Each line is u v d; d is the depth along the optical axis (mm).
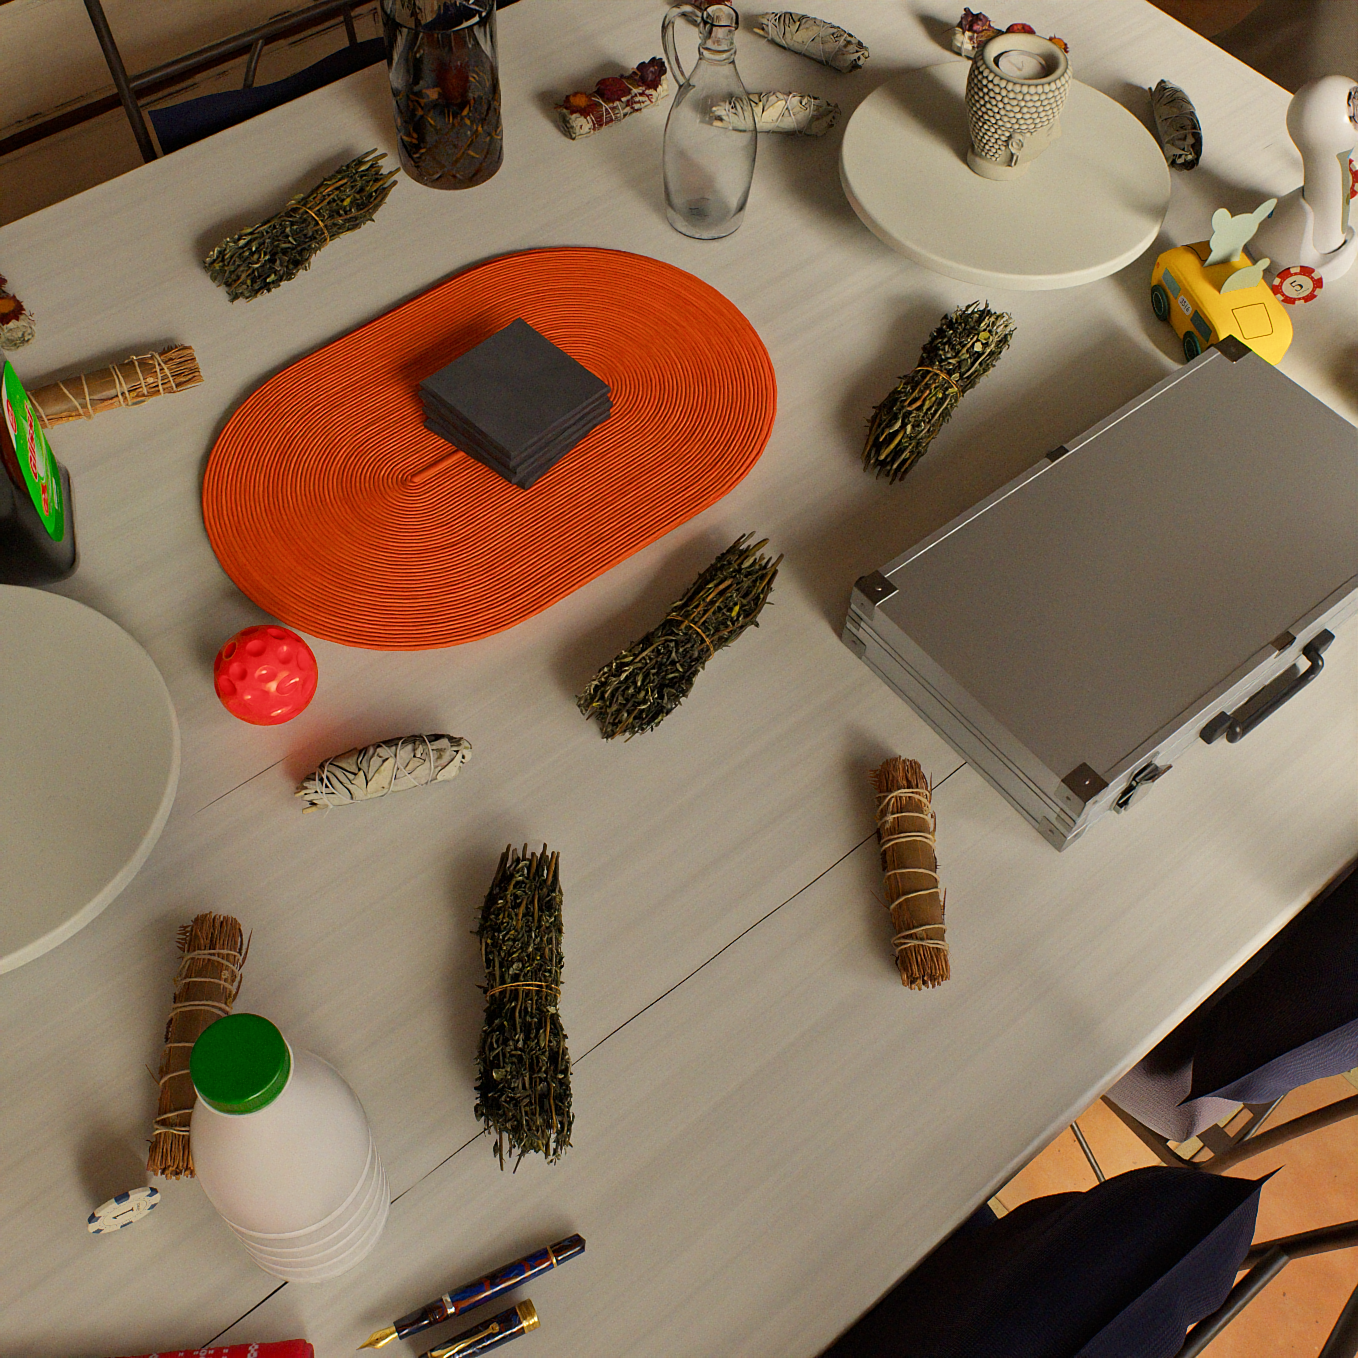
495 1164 895
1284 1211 1671
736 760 1048
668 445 1181
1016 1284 848
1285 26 1784
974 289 1308
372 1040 931
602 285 1272
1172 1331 835
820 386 1239
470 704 1062
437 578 1103
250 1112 675
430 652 1084
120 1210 846
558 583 1106
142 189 1326
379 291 1274
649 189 1357
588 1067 928
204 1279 854
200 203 1320
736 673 1086
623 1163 898
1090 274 1240
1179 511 1100
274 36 2207
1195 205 1379
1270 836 1035
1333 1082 1752
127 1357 820
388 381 1203
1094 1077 939
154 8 2045
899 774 1016
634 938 974
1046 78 1206
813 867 1007
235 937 939
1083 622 1043
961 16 1453
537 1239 873
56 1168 882
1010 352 1269
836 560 1145
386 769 996
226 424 1172
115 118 2113
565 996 952
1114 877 1013
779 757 1051
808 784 1040
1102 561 1073
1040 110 1215
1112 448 1130
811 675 1088
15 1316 839
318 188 1299
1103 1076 940
